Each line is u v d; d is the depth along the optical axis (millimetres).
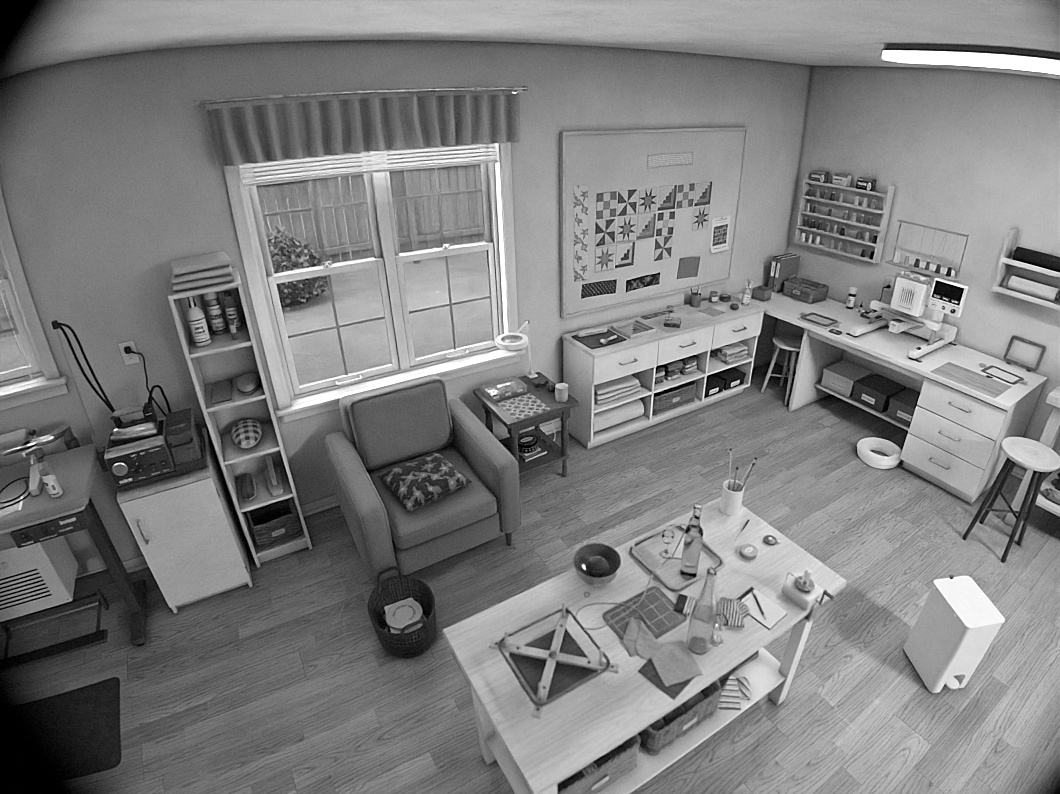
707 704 1978
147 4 1234
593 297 3903
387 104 2682
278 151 2477
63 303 2299
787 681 2196
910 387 4137
